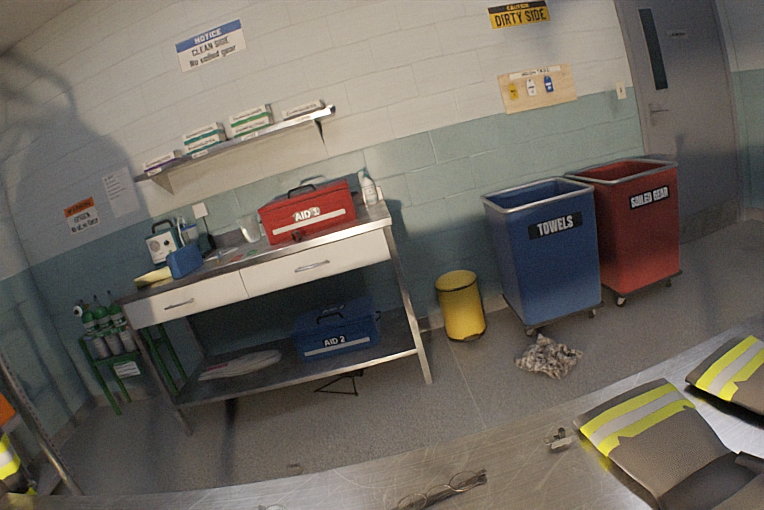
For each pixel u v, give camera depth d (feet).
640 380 1.418
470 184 7.831
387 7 6.863
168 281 5.951
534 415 1.457
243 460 5.787
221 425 6.885
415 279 8.249
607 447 1.118
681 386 1.290
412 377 7.001
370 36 6.989
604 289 7.885
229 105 7.125
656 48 7.279
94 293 7.846
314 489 1.380
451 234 8.061
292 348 7.702
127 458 6.271
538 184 7.665
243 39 6.802
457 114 7.469
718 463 0.858
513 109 7.452
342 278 8.140
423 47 7.105
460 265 8.242
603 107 7.584
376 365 7.727
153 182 7.372
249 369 7.148
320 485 1.395
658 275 6.683
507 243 6.569
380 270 8.150
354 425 6.098
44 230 7.388
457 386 6.381
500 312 8.377
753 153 7.877
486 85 7.356
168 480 5.538
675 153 7.932
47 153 6.966
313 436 6.054
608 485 1.034
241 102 7.134
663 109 7.460
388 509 1.215
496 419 5.359
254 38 6.841
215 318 8.179
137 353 7.580
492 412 5.527
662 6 7.038
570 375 5.735
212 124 6.674
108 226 7.503
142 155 7.208
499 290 8.443
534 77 7.310
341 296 8.236
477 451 1.370
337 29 6.913
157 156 7.243
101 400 8.533
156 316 5.989
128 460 6.205
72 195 7.259
